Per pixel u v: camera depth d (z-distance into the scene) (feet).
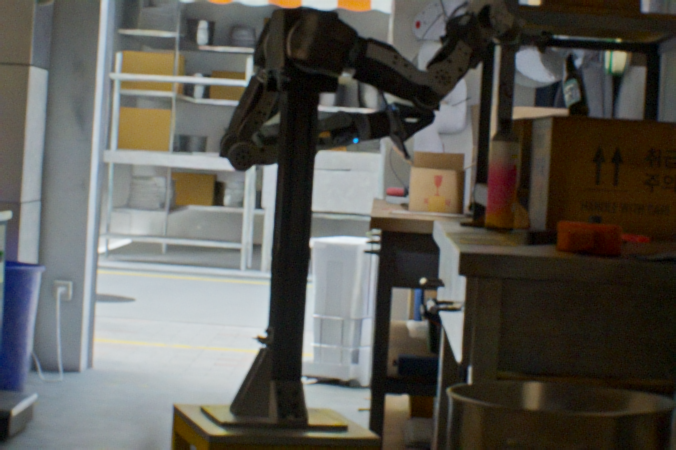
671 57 15.109
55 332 24.807
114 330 30.625
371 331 25.204
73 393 22.757
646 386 12.914
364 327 25.586
